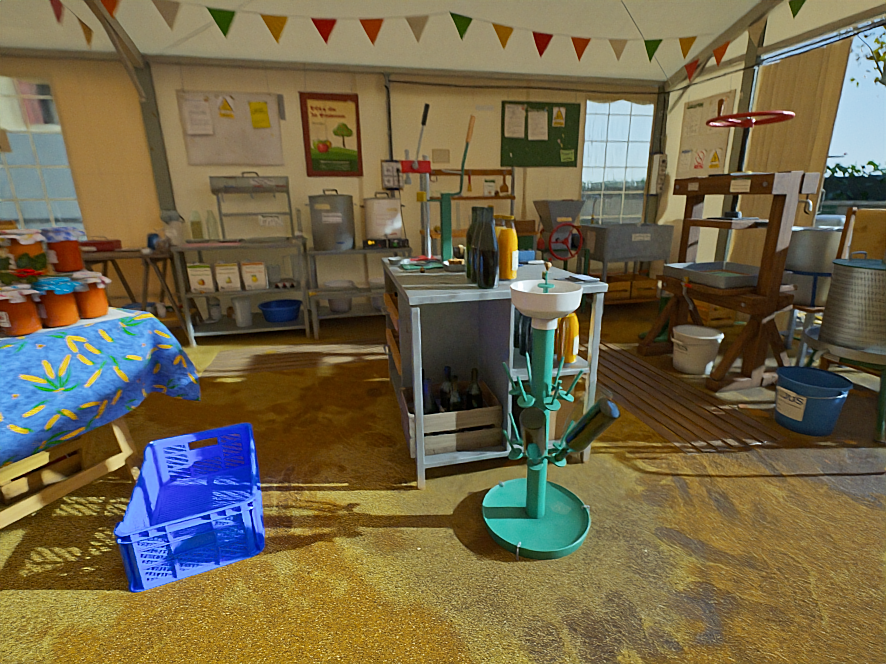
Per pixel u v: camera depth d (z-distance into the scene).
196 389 1.765
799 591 1.329
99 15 2.983
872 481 1.828
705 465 1.951
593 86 4.511
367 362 3.233
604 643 1.183
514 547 1.466
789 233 2.462
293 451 2.105
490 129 4.397
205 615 1.279
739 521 1.616
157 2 2.825
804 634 1.200
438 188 4.432
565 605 1.294
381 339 3.759
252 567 1.444
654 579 1.378
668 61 4.305
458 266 2.071
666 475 1.886
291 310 3.863
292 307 3.841
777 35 3.518
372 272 4.512
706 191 2.772
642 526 1.598
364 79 4.013
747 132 2.626
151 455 1.775
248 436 1.896
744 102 3.785
